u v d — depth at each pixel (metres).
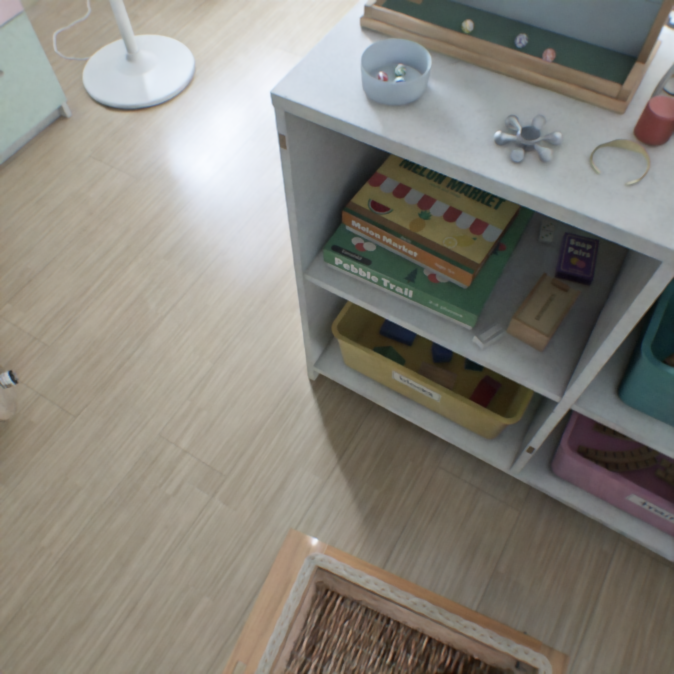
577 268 1.024
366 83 0.710
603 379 0.936
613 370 0.944
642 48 0.692
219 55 2.073
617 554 1.211
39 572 1.218
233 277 1.586
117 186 1.765
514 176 0.656
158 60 2.002
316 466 1.318
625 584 1.182
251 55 2.069
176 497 1.290
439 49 0.764
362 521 1.255
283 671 1.096
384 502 1.275
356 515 1.262
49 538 1.252
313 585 1.102
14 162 1.826
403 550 1.224
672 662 1.112
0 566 1.226
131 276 1.595
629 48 0.728
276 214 1.696
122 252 1.638
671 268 0.625
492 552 1.218
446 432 1.269
